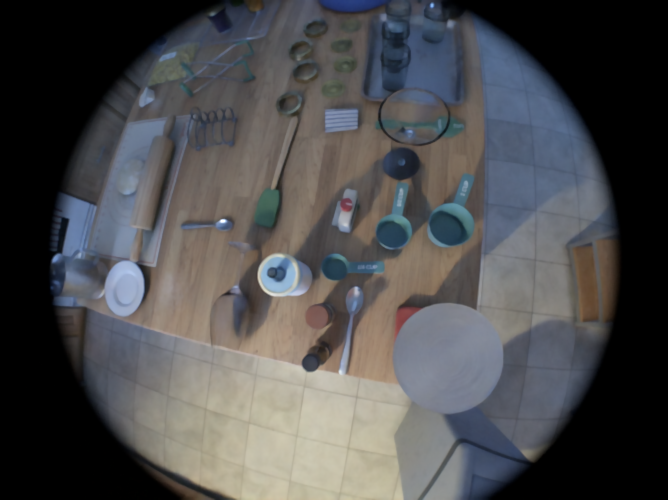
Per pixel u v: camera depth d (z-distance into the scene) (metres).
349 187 0.573
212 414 1.446
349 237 0.555
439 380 0.331
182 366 1.519
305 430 1.360
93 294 0.601
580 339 1.217
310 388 1.393
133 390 1.545
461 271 0.511
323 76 0.632
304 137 0.609
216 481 1.375
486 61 1.549
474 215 0.524
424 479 0.760
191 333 0.574
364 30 0.641
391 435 1.294
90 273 0.580
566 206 1.337
